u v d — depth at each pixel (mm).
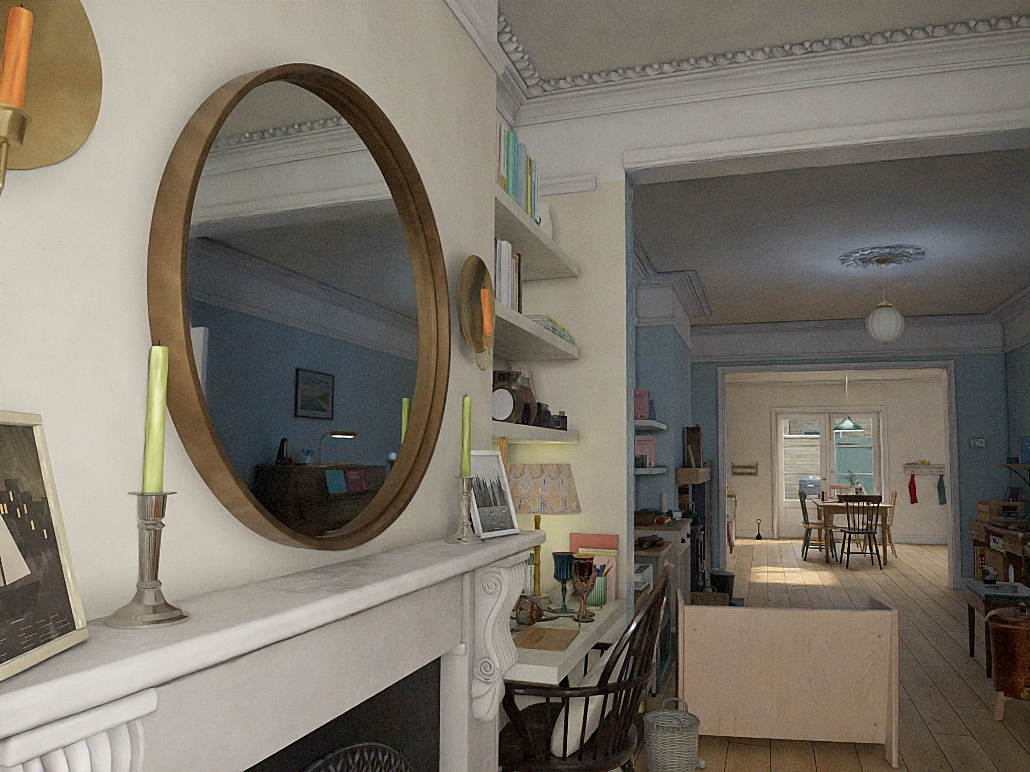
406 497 1367
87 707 567
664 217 4430
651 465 5397
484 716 1580
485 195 1926
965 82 2493
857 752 3171
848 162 2752
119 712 599
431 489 1580
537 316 2502
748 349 8011
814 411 11797
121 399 813
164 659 644
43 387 719
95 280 781
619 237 2868
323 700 1052
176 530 887
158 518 762
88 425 770
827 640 3128
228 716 862
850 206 4160
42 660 582
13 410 688
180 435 892
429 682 1500
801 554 9881
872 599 3344
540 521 2688
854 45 2478
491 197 1969
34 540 623
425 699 1481
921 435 11233
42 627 601
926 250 4988
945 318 7310
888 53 2518
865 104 2602
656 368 5887
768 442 11994
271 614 806
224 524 969
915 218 4334
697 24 2417
